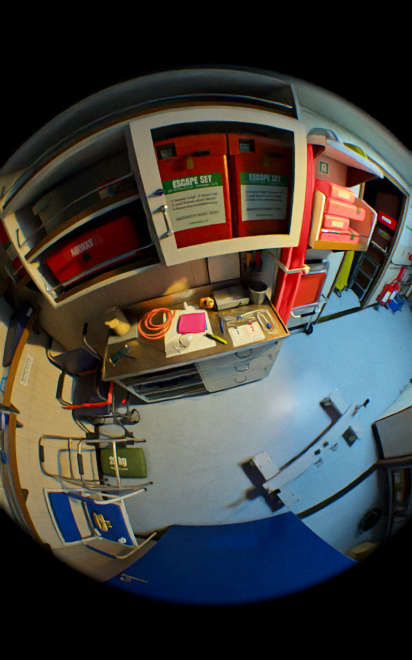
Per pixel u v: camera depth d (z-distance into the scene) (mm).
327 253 1087
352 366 1520
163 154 308
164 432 1404
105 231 459
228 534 629
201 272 1070
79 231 567
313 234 671
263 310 1087
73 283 575
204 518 869
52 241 374
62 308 950
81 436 1116
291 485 970
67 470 723
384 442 815
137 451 1221
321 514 675
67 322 1064
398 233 835
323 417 1287
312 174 417
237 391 1582
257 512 860
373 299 1830
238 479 1091
